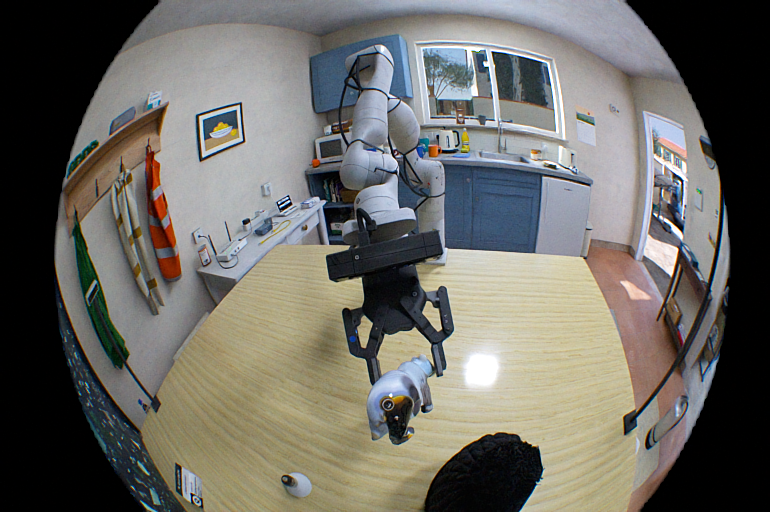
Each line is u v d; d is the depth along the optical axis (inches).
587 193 60.85
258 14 31.51
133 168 19.45
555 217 70.06
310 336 26.72
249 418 17.18
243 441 14.75
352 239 12.16
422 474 13.28
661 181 85.21
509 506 4.49
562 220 69.49
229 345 25.40
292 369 22.80
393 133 25.03
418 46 75.04
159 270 33.40
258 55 47.85
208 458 11.36
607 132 59.62
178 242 39.48
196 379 19.88
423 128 92.25
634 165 57.85
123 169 15.03
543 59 58.68
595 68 42.89
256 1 22.58
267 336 26.87
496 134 84.14
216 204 51.26
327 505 10.79
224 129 47.21
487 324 25.38
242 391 19.83
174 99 24.94
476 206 79.52
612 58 26.57
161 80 16.05
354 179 15.90
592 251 86.52
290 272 38.56
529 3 27.65
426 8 54.70
